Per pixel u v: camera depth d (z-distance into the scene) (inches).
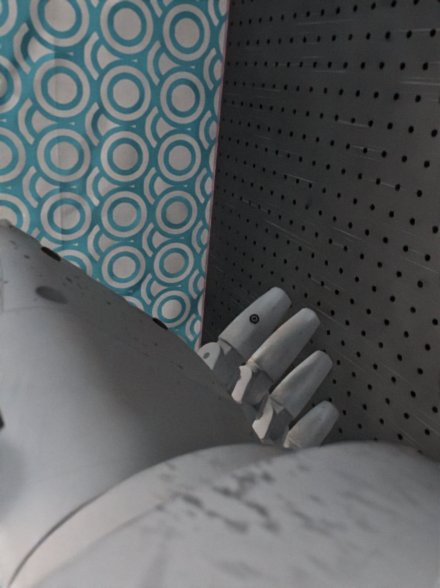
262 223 25.26
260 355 7.34
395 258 17.50
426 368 16.78
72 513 2.29
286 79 22.05
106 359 3.09
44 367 2.79
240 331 6.78
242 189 26.70
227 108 27.18
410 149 16.36
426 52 15.34
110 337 3.52
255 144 25.01
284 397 7.60
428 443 17.05
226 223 28.81
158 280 30.57
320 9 19.49
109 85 24.61
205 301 32.73
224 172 28.33
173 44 25.24
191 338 33.65
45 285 3.52
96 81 24.25
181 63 25.83
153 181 27.79
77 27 22.88
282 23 21.83
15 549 2.33
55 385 2.70
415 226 16.54
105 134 25.50
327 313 21.32
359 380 19.93
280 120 22.83
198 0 24.92
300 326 7.47
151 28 24.43
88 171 25.86
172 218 29.29
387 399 18.79
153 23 24.38
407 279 17.11
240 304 28.37
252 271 26.72
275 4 22.13
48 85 23.32
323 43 19.58
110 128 25.49
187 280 31.58
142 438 2.63
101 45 23.68
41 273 3.69
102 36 23.54
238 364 6.87
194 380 4.23
